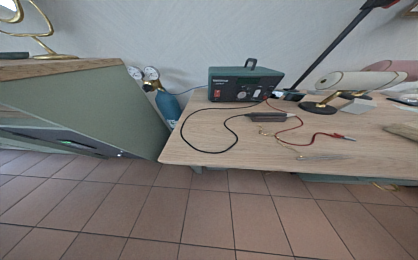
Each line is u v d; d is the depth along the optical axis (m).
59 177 0.775
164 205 0.631
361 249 0.487
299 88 0.504
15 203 0.644
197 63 0.429
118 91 0.434
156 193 0.685
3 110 0.318
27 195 0.679
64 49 0.414
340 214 0.592
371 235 0.524
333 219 0.575
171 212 0.603
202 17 0.307
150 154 0.720
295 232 0.534
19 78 0.207
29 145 0.680
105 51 0.410
